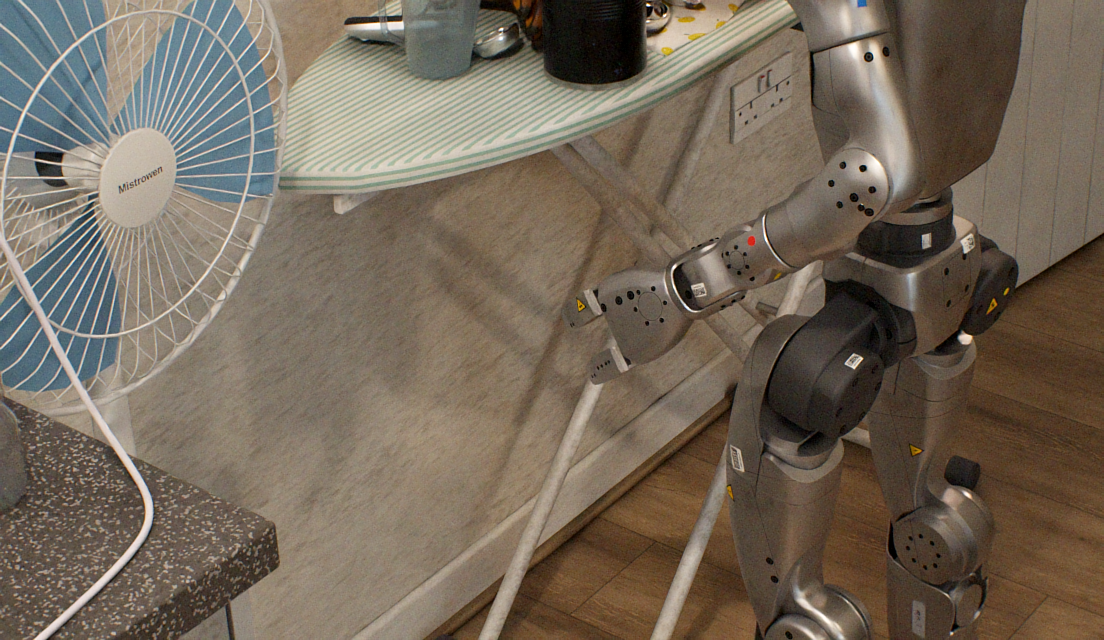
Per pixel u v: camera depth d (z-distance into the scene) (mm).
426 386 2632
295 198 2339
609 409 2991
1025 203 3393
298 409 2449
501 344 2734
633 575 2881
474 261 2635
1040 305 3436
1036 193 3406
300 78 2135
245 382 2362
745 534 2157
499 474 2818
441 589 2761
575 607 2828
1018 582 2843
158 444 2280
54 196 1773
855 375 1999
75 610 1377
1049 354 3312
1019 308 3430
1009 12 1940
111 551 1434
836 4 1776
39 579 1411
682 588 2580
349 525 2590
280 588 2519
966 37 1896
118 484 1499
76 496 1489
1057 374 3264
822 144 1991
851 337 2017
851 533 2945
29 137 1620
